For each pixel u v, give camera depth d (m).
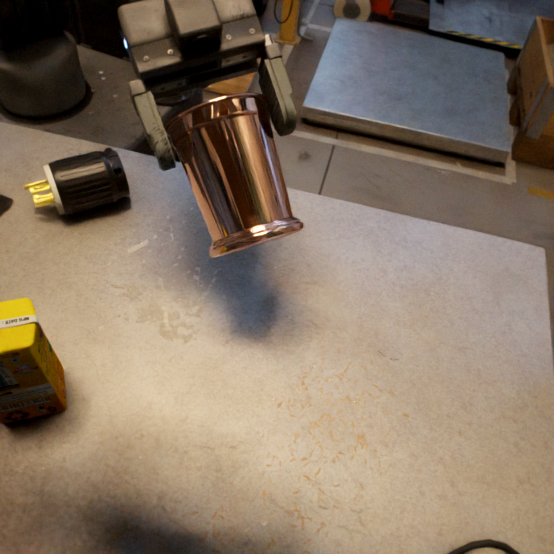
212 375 0.454
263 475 0.406
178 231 0.551
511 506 0.406
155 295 0.499
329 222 0.577
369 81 2.150
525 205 1.918
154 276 0.513
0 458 0.396
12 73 0.769
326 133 2.078
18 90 0.792
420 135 1.989
